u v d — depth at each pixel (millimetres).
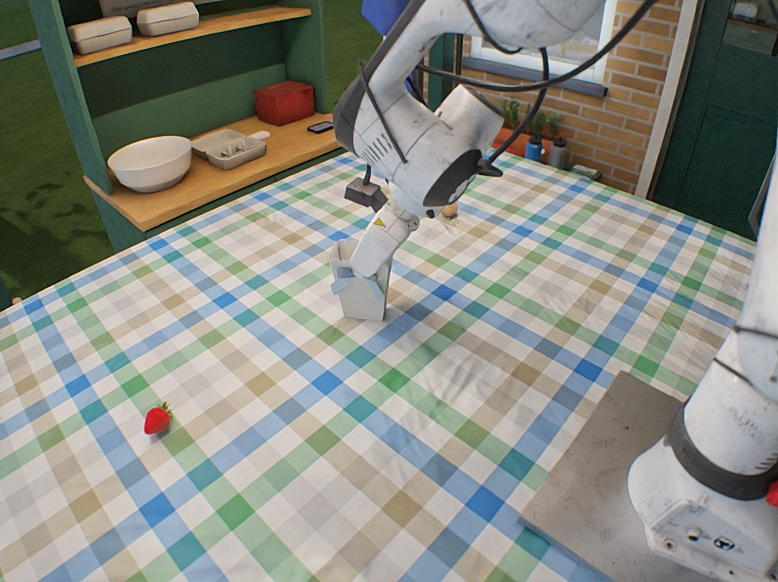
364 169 1328
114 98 1276
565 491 556
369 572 503
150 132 1405
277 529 543
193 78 1432
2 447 620
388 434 649
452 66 2433
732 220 1964
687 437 452
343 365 752
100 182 1213
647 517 508
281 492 582
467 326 817
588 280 912
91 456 617
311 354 772
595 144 2168
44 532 524
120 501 565
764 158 1747
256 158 1350
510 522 544
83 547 514
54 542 515
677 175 2056
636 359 744
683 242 1018
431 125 519
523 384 713
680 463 461
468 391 706
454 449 628
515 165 1340
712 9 1615
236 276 943
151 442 638
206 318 845
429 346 782
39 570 486
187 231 1087
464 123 537
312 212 1140
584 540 506
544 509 539
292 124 1579
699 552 471
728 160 1861
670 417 633
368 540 532
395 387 715
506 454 619
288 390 713
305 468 609
